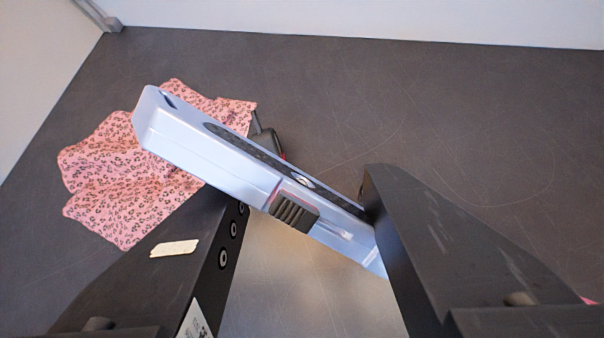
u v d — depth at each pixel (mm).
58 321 59
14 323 402
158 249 76
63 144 527
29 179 509
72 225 449
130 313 59
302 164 408
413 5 396
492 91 392
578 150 339
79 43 600
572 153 339
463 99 396
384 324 310
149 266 71
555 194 325
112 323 54
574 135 347
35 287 418
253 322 338
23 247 452
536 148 350
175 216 90
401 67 439
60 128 546
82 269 414
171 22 582
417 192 89
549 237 310
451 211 79
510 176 343
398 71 437
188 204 96
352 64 461
